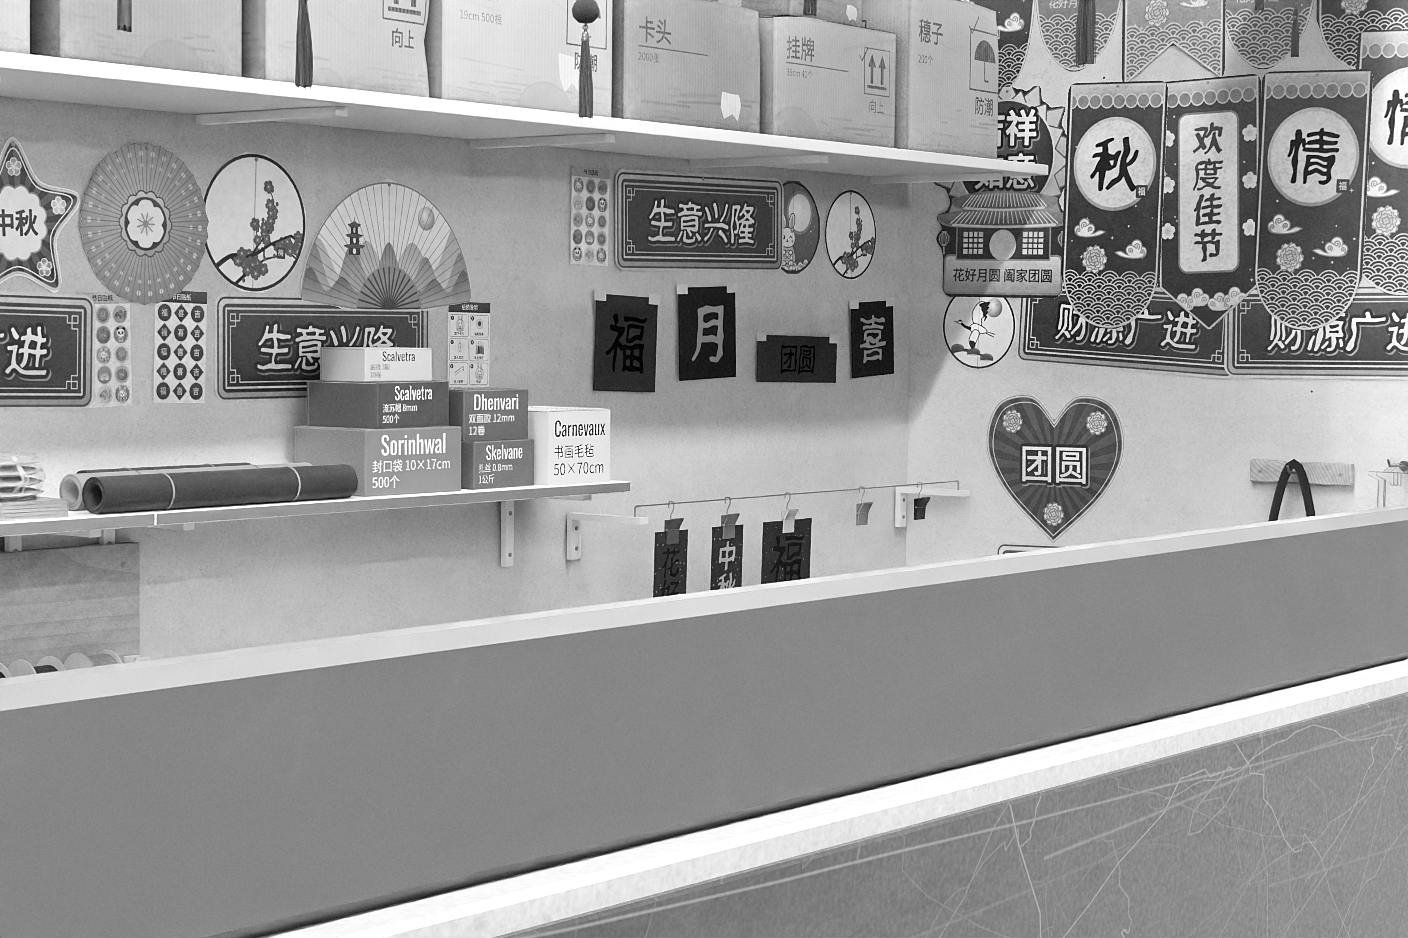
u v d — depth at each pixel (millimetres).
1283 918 441
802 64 4344
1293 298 4687
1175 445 4854
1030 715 384
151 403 3674
